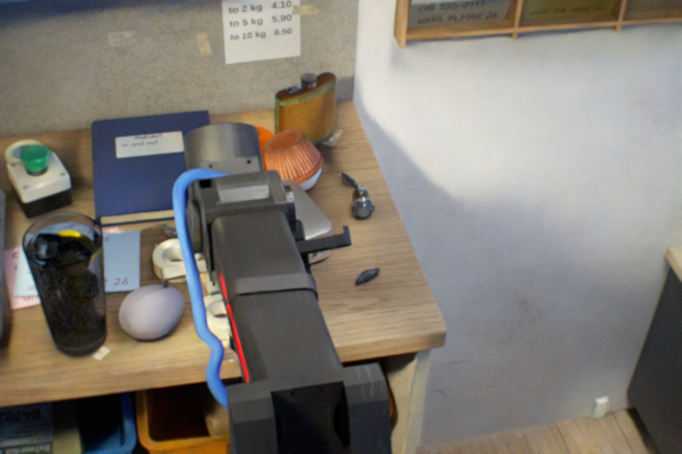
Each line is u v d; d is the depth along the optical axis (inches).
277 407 22.17
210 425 60.44
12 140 56.51
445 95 62.24
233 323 25.97
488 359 79.73
